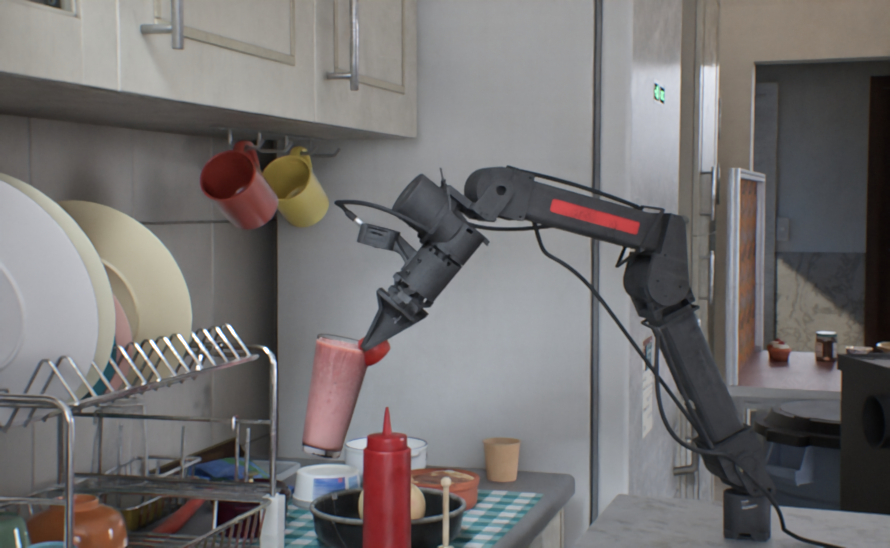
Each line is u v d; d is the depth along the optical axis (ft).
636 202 7.435
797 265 30.637
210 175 6.168
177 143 6.955
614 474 7.291
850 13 23.113
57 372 3.974
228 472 6.656
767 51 23.500
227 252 7.530
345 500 5.875
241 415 7.747
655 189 8.188
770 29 23.473
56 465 5.955
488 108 7.395
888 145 30.248
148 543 5.090
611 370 7.271
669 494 9.071
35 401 3.869
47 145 5.845
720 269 23.869
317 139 7.206
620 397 7.264
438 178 7.490
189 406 7.129
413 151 7.523
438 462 7.561
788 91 30.581
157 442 6.808
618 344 7.254
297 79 5.675
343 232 7.658
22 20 3.805
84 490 5.389
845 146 30.301
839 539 5.875
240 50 5.124
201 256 7.229
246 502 5.711
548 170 7.318
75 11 4.080
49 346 4.073
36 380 4.134
